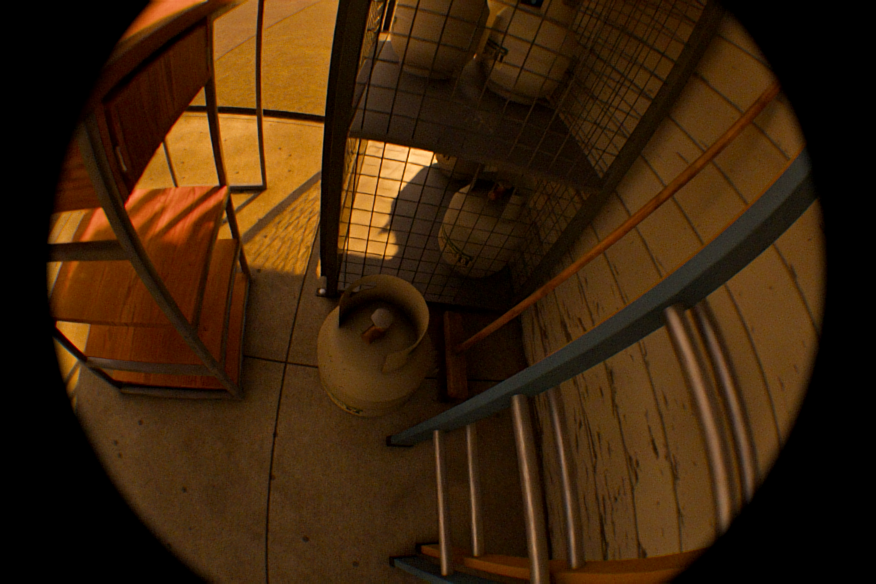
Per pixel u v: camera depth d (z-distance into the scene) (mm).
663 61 667
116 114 238
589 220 933
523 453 468
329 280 1125
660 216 707
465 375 1051
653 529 498
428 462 939
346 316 812
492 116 944
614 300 844
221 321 779
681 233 638
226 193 793
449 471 935
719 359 291
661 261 693
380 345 778
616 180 812
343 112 653
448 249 1250
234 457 772
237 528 639
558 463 475
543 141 935
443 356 1114
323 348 781
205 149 1521
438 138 735
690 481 464
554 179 816
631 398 711
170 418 759
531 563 357
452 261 1263
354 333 783
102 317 466
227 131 1662
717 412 236
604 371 832
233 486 716
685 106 613
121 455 601
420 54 917
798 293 331
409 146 734
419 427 770
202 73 485
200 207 719
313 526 722
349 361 744
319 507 765
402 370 769
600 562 343
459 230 1162
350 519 767
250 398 900
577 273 1032
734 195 492
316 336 1101
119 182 279
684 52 521
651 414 635
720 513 175
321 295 1199
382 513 803
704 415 242
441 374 1118
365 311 830
